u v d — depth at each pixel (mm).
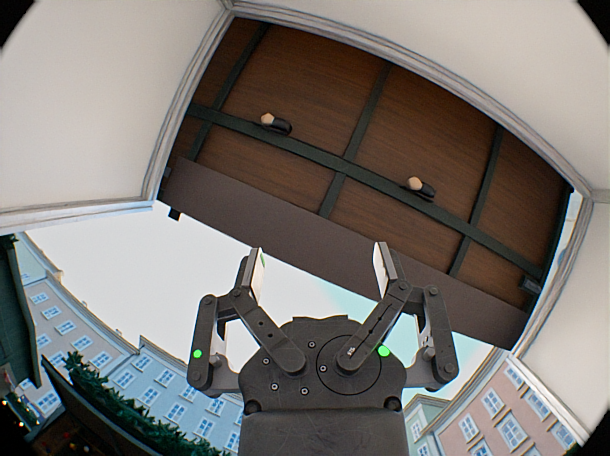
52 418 1174
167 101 622
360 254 817
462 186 818
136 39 392
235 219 835
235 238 838
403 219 838
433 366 99
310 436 60
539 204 796
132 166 609
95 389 1672
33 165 293
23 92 208
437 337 106
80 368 1740
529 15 225
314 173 848
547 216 795
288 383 98
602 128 301
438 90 805
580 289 509
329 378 99
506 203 808
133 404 1783
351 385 95
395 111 821
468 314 803
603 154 362
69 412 1330
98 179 497
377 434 62
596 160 406
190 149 869
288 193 856
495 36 331
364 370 100
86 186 464
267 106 846
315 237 823
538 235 802
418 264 807
